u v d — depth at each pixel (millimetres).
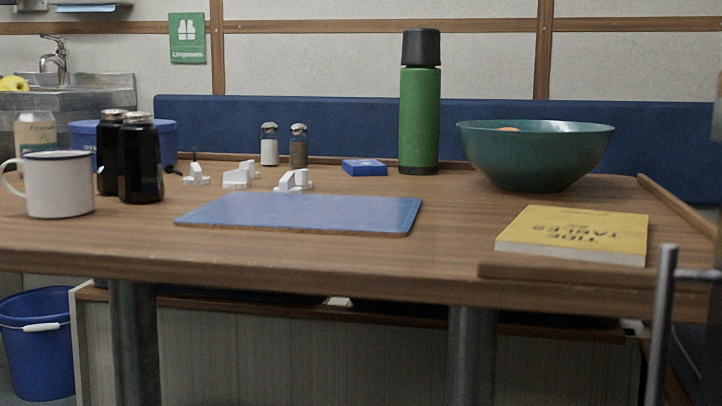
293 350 1556
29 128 1132
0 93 1654
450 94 1791
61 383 1891
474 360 987
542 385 1450
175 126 1299
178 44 1914
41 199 835
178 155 1419
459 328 988
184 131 1912
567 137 963
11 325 1822
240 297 1536
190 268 671
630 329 1394
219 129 1889
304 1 1825
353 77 1836
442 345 1480
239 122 1874
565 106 1690
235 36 1882
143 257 681
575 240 704
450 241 746
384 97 1795
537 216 821
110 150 986
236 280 663
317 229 778
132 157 925
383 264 654
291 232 782
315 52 1844
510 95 1760
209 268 666
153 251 695
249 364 1586
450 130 1759
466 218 864
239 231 785
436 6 1757
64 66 1933
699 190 1661
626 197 1021
